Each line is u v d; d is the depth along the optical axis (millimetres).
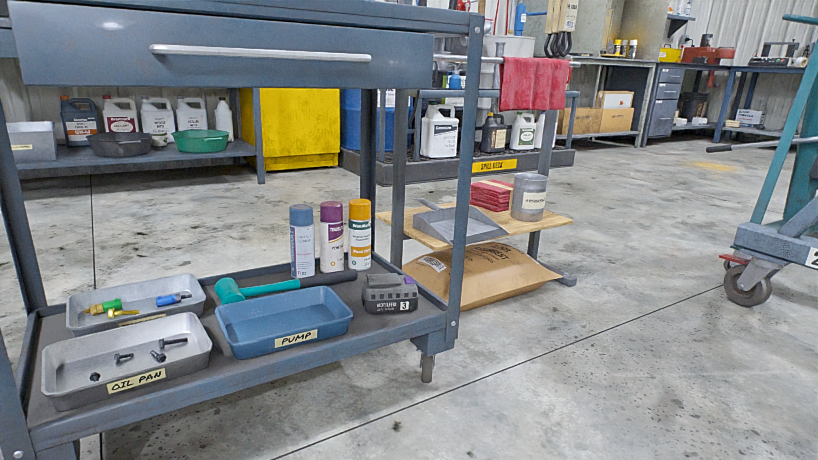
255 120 2991
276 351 996
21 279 1047
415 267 1741
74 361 931
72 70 626
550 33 1640
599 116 4881
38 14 592
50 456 763
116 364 927
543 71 1582
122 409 799
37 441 744
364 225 1352
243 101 3464
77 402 810
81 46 623
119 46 644
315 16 773
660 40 4897
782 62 5384
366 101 1364
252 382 914
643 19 5014
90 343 946
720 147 2265
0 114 956
